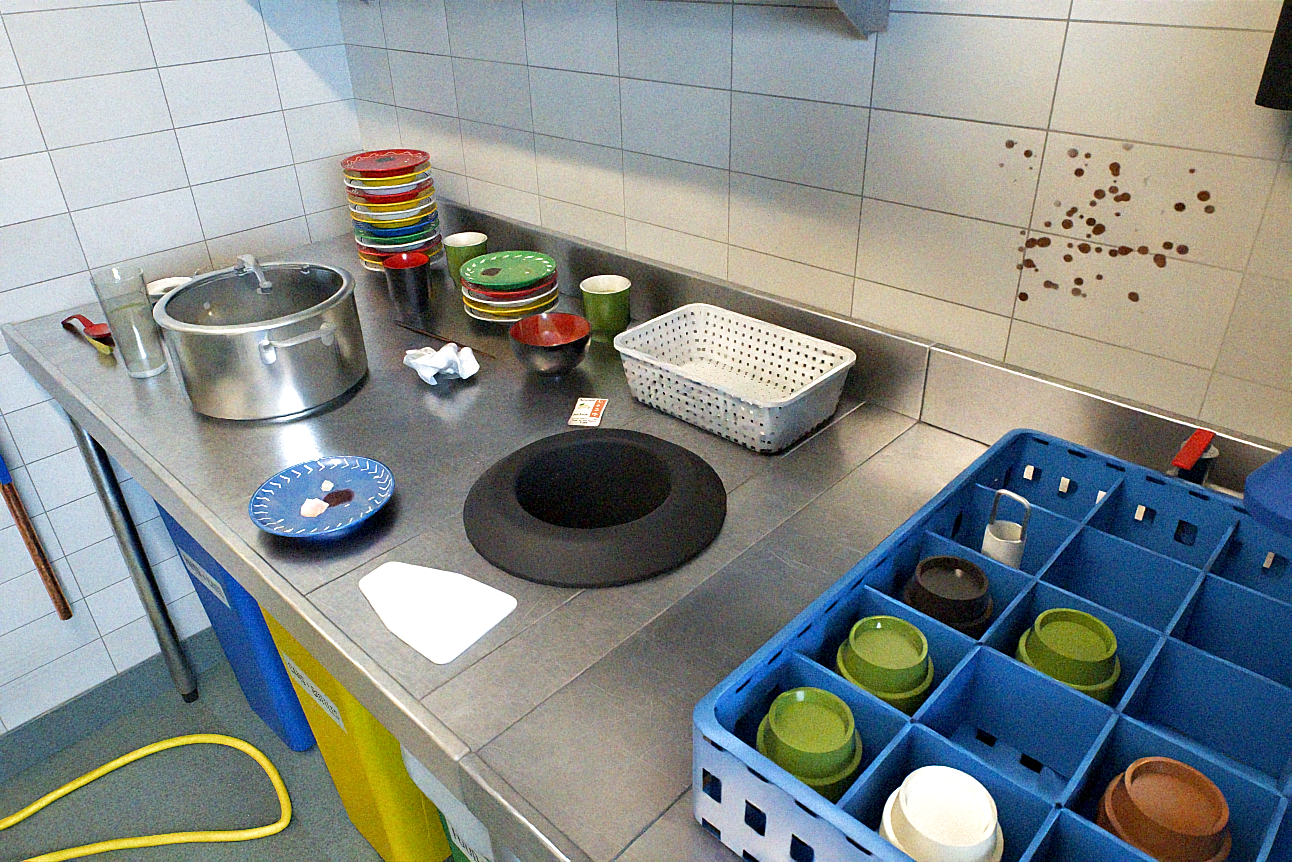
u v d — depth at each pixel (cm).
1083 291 90.4
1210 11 74.2
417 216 151.7
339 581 84.4
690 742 66.8
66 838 156.6
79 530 163.1
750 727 62.2
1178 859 49.7
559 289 147.8
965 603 66.5
